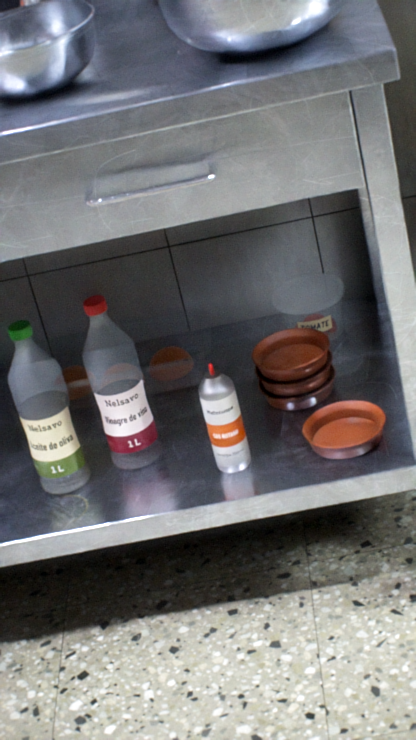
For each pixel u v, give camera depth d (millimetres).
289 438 2250
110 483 2251
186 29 1815
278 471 2182
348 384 2345
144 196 1848
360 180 1882
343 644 2212
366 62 1778
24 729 2203
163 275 2587
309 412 2300
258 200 1893
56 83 1865
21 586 2504
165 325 2635
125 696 2217
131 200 1890
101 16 2146
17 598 2478
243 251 2567
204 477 2210
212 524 2165
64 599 2449
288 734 2079
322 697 2126
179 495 2184
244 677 2197
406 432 2197
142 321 2630
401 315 1991
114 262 2573
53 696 2251
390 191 1903
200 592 2388
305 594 2328
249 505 2149
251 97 1797
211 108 1803
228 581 2397
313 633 2246
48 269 2578
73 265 2575
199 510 2152
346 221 2543
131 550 2524
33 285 2592
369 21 1873
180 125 1813
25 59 1826
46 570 2528
